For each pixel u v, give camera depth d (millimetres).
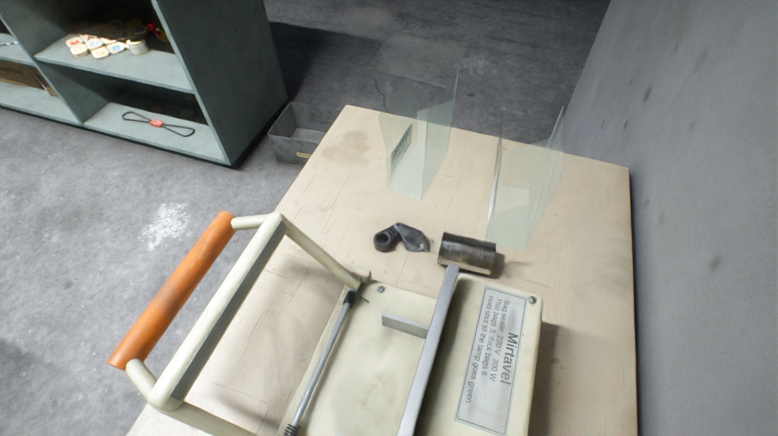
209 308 376
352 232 616
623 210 647
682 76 608
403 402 449
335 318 511
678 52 647
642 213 629
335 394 454
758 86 410
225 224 450
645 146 690
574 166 708
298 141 1786
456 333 410
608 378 482
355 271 526
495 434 352
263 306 539
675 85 627
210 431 354
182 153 1961
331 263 492
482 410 364
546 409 461
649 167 649
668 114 626
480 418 360
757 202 368
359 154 723
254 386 475
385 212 641
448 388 377
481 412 363
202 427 350
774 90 383
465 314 423
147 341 370
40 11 1664
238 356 497
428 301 526
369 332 499
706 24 569
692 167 508
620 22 1112
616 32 1130
